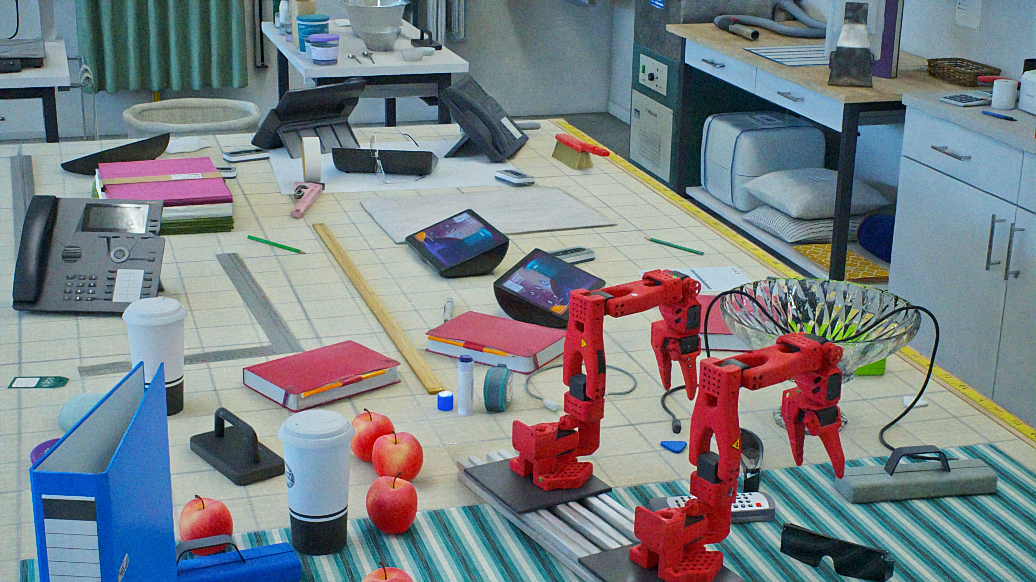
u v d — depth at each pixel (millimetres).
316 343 2667
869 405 2446
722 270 3102
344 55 5496
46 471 1429
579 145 3866
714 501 1842
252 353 2610
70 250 2818
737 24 6070
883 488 2107
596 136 8307
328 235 3265
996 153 4466
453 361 2597
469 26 8520
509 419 2367
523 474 2084
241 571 1842
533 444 2034
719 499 1840
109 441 1618
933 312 4858
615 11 8694
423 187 3683
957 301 4722
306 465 1894
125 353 2605
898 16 5196
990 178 4504
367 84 5378
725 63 5920
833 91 5020
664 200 3611
